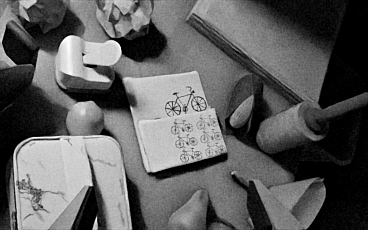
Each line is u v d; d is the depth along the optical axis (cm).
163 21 67.0
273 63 71.9
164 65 64.9
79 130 50.2
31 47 43.8
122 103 59.7
